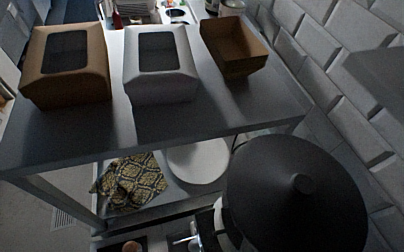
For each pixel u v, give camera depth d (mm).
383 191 432
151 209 818
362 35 418
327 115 540
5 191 1684
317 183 304
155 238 759
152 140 379
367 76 219
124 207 749
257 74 509
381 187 436
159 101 426
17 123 383
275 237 260
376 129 425
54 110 406
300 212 278
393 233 424
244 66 443
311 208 282
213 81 484
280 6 642
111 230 766
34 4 2813
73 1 3609
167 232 773
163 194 802
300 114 440
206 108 433
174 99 429
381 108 409
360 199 298
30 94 361
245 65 439
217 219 488
